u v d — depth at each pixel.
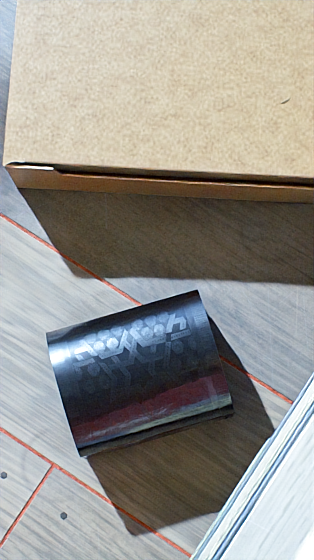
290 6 1.065
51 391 1.097
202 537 1.074
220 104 1.054
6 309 1.109
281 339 1.097
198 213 1.117
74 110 1.056
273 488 0.562
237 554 0.558
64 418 1.093
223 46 1.061
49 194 1.123
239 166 1.045
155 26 1.066
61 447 1.089
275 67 1.058
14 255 1.116
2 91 1.139
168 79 1.058
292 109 1.052
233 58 1.060
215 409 1.032
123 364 1.023
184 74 1.059
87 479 1.084
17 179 1.094
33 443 1.090
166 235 1.114
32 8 1.071
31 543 1.077
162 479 1.082
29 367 1.100
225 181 1.118
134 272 1.110
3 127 1.134
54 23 1.069
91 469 1.085
